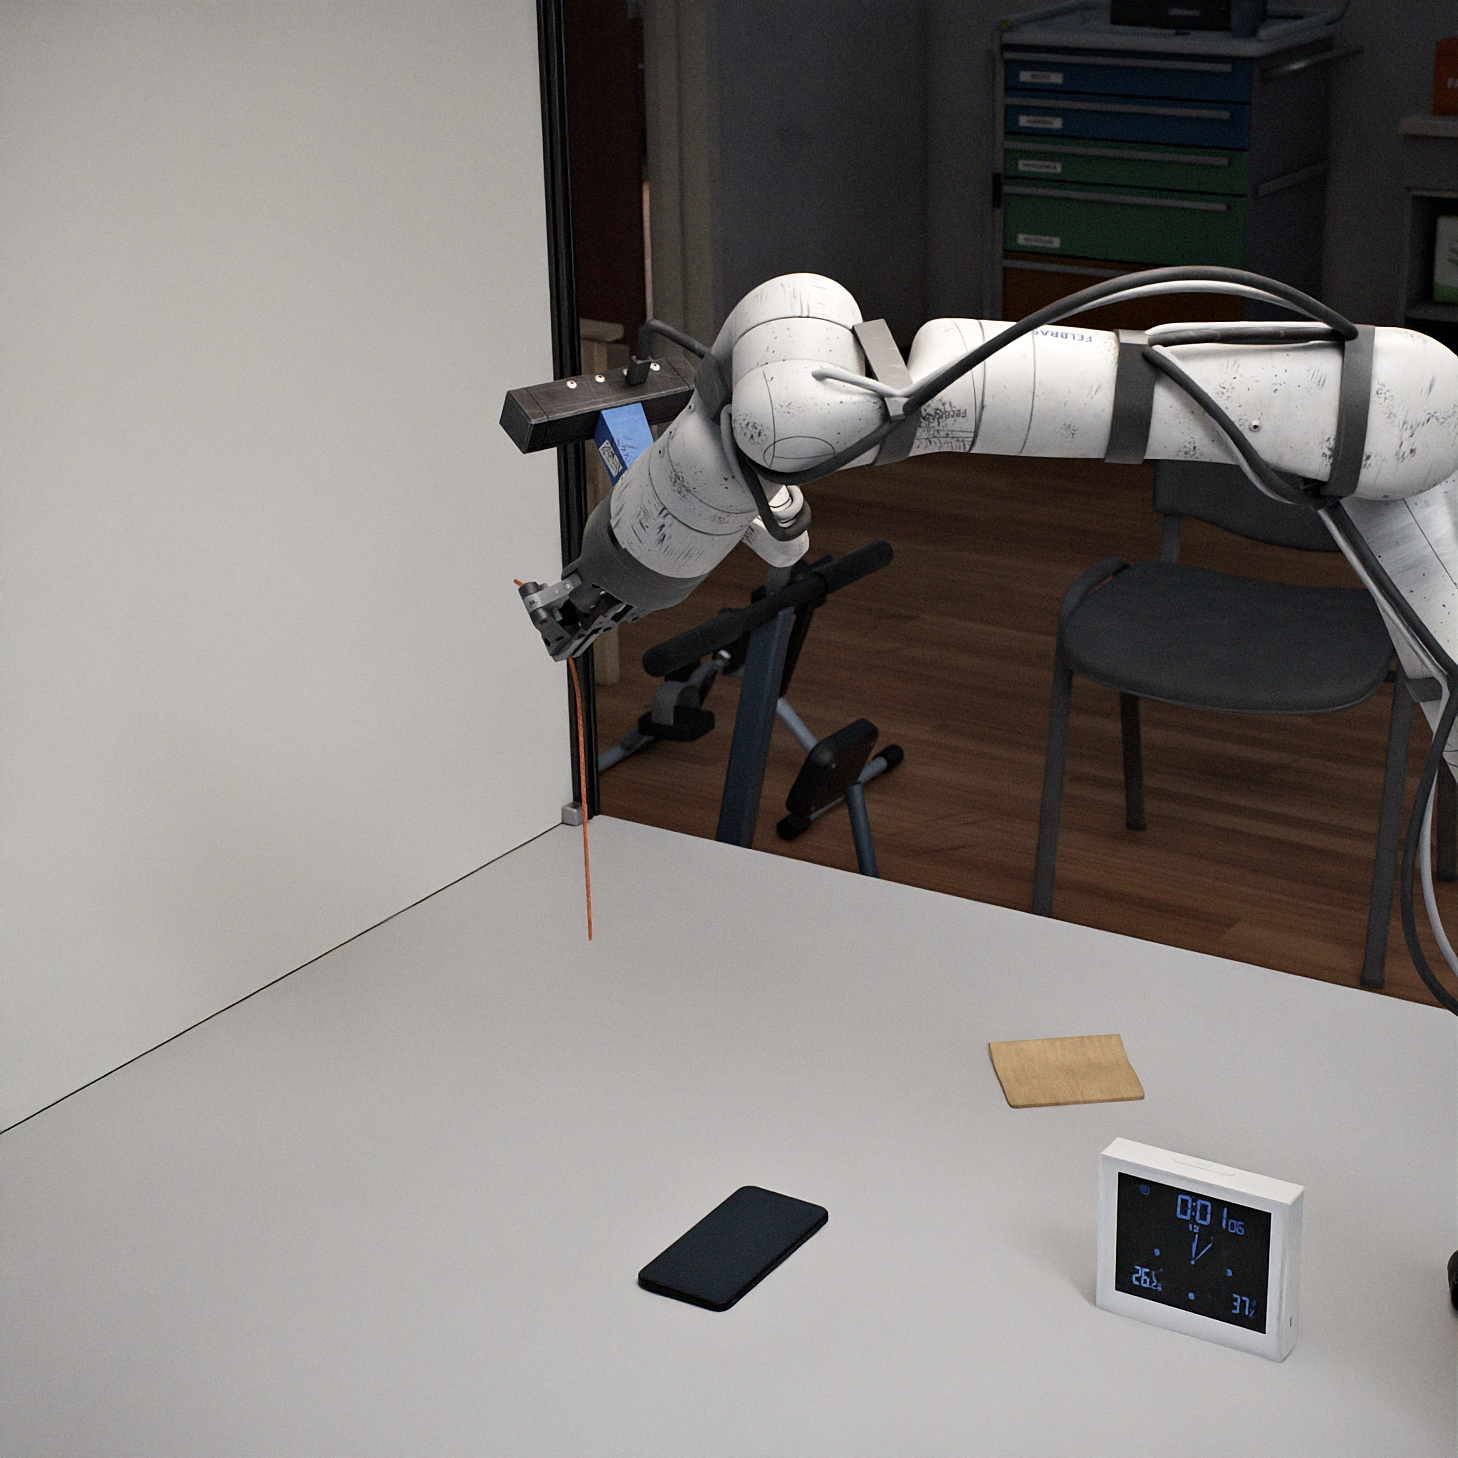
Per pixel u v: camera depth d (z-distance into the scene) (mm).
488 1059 2323
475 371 2561
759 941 2527
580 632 1731
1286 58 6386
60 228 2114
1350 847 4514
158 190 2191
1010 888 4393
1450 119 6206
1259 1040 2323
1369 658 3920
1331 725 5032
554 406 1636
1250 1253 1873
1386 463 1491
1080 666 4066
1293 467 1495
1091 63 6413
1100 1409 1836
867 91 7099
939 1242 2036
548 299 2634
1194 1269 1902
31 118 2072
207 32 2206
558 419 1632
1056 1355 1896
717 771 4891
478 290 2544
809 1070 2291
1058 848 4538
